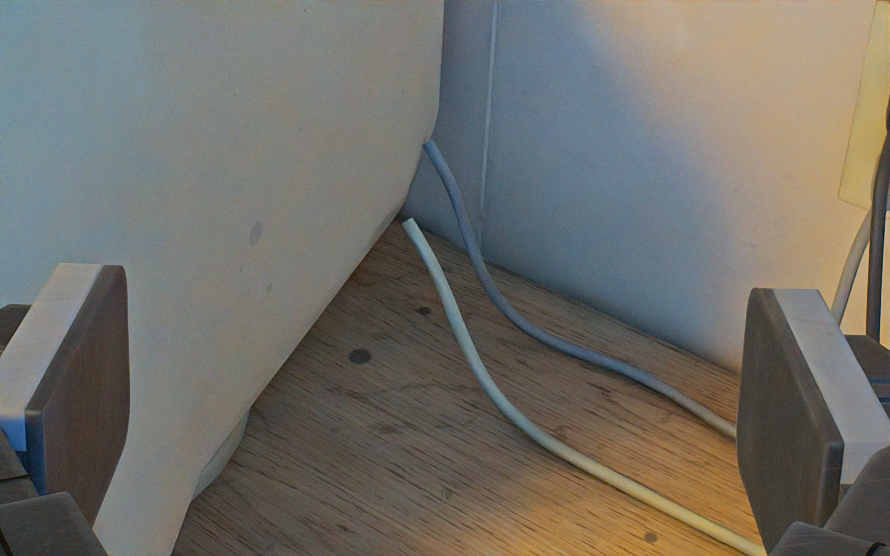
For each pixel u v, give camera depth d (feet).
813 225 2.643
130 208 1.809
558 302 2.969
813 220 2.640
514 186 3.039
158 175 1.851
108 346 0.540
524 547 2.427
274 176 2.199
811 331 0.510
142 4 1.719
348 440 2.630
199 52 1.929
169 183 1.897
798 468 0.470
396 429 2.656
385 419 2.677
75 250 1.758
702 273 2.829
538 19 2.852
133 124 1.767
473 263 2.782
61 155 1.691
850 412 0.456
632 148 2.826
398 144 2.586
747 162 2.681
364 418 2.678
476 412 2.697
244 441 2.621
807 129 2.583
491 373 2.787
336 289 2.510
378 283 3.008
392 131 2.549
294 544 2.423
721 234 2.771
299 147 2.250
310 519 2.470
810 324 0.515
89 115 1.705
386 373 2.781
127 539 2.015
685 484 2.553
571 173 2.937
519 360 2.820
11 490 0.400
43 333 0.500
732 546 2.424
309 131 2.267
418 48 2.573
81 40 1.659
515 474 2.568
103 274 0.547
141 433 1.965
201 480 2.506
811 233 2.652
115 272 0.550
